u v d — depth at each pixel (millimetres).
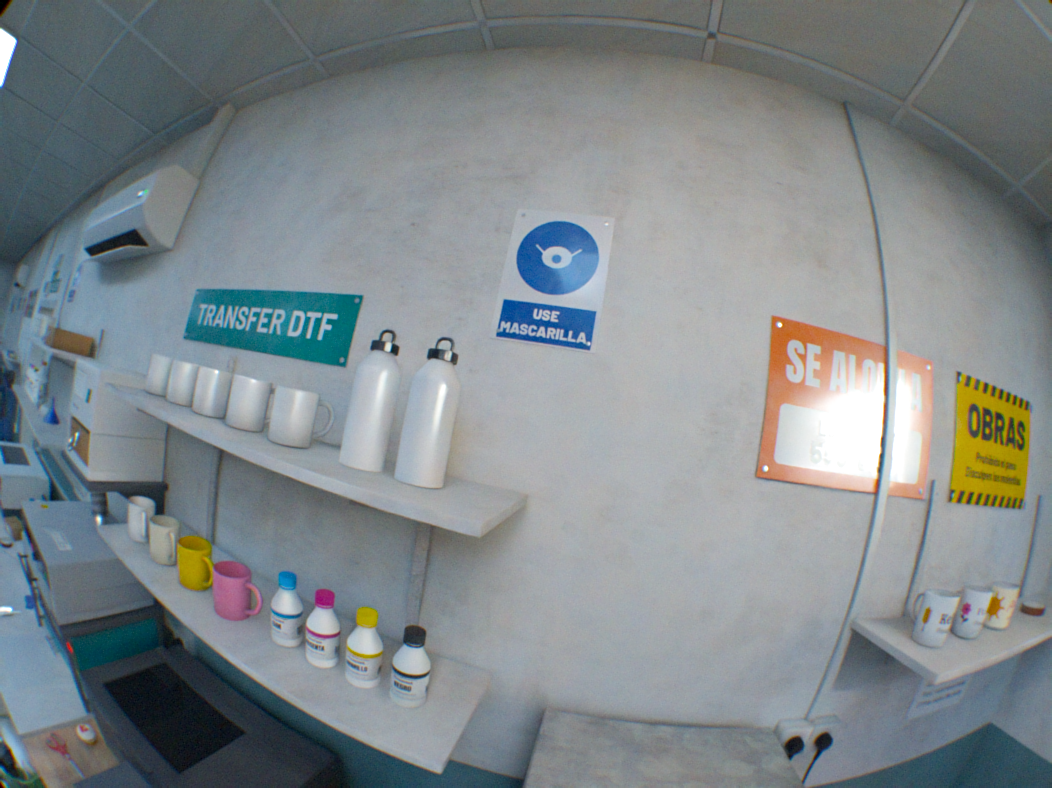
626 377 704
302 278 855
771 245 685
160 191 866
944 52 304
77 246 1389
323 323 821
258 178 954
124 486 706
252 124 1023
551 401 721
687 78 762
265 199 929
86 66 432
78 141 857
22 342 1702
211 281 929
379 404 564
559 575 680
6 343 2213
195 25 565
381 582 732
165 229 944
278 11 634
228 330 881
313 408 614
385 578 731
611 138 769
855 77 582
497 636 682
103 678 395
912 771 402
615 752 481
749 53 674
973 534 511
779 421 643
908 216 628
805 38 546
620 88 784
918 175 627
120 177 1331
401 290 799
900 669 507
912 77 452
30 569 458
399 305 796
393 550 735
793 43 580
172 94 857
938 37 280
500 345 749
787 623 593
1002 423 515
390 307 799
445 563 716
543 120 802
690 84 758
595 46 807
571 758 461
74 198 1450
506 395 735
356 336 805
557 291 740
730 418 665
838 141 679
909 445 581
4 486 686
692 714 597
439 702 526
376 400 561
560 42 814
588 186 762
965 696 412
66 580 466
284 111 992
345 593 742
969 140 482
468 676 625
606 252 734
